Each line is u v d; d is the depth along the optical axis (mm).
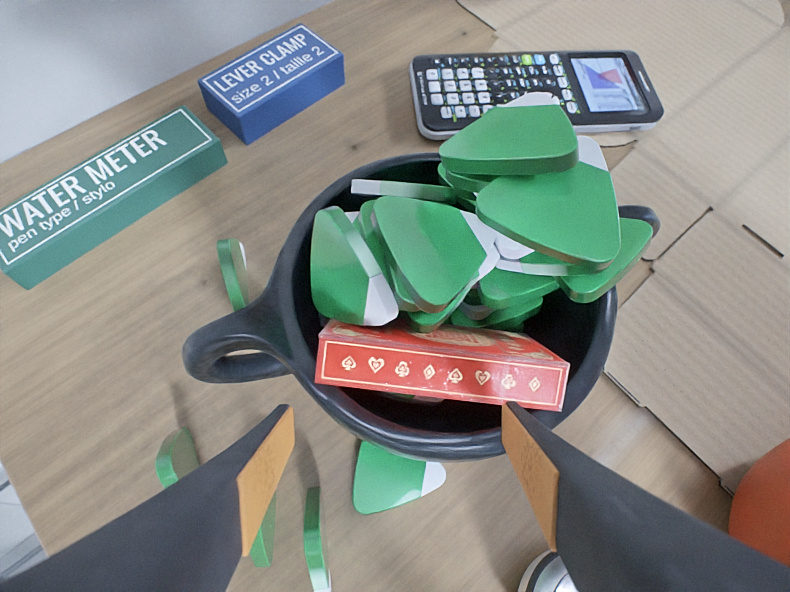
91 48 334
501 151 169
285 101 348
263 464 121
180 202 328
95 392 270
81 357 279
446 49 406
